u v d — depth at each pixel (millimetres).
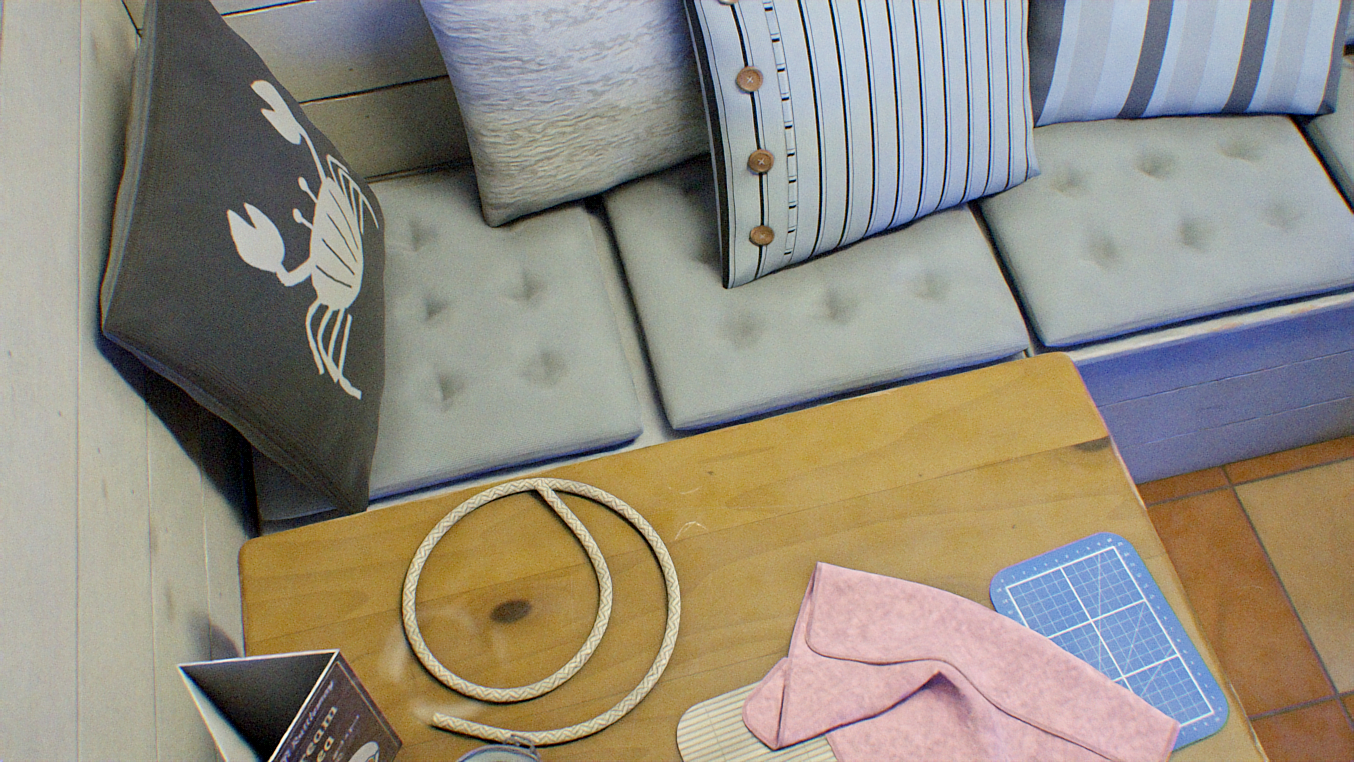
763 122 1395
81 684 892
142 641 1033
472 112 1450
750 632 1061
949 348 1494
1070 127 1646
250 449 1550
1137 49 1556
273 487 1420
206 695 877
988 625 1049
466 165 1716
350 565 1098
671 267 1548
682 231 1573
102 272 1130
